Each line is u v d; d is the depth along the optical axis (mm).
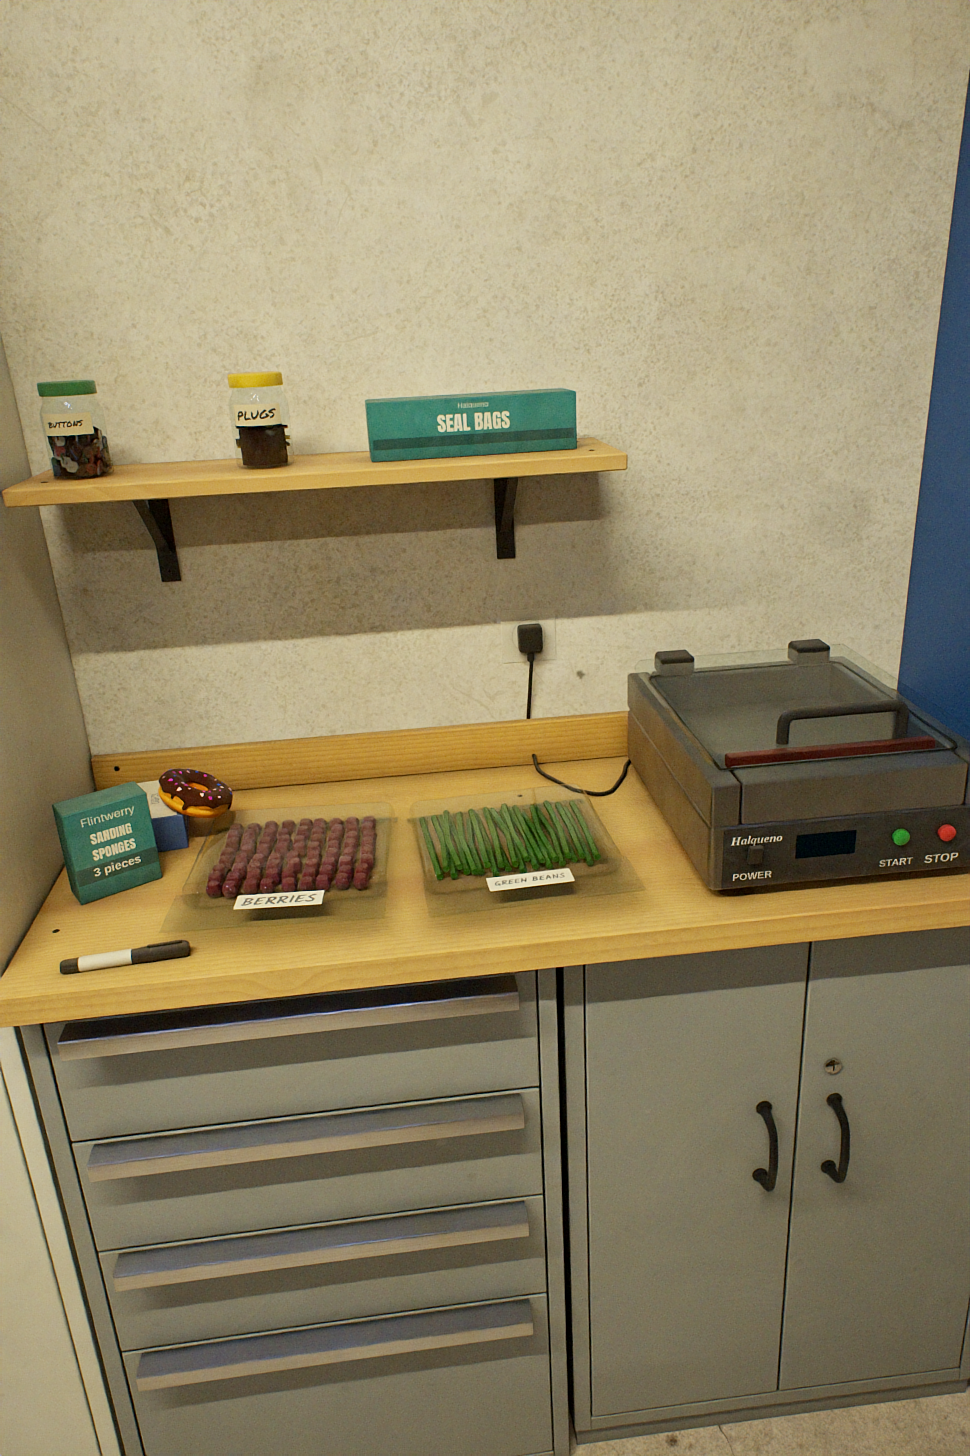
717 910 1171
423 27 1234
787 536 1512
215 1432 1398
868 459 1484
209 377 1346
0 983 1105
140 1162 1181
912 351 1435
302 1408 1401
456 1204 1306
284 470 1238
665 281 1365
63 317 1303
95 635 1453
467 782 1526
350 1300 1340
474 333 1362
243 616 1466
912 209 1368
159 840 1359
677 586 1521
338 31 1226
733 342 1403
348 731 1547
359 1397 1406
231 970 1106
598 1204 1342
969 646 1406
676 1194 1350
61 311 1300
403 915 1191
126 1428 1376
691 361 1406
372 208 1296
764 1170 1348
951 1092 1337
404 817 1428
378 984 1127
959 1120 1357
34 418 1342
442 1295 1355
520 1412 1452
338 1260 1268
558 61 1261
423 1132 1211
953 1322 1497
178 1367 1310
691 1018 1249
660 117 1295
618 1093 1278
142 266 1292
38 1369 1335
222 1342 1338
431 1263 1333
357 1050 1199
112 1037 1117
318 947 1138
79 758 1455
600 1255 1375
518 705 1563
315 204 1288
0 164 1237
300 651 1494
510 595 1498
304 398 1368
